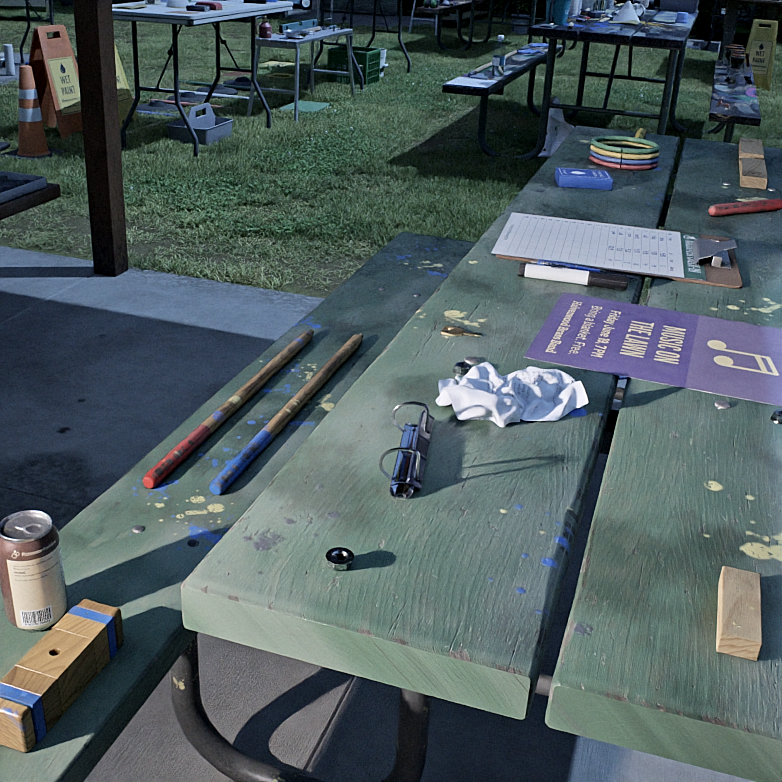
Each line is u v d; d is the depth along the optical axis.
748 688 0.562
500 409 0.839
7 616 1.024
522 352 0.996
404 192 4.522
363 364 1.698
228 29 10.938
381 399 0.883
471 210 4.168
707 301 1.165
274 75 7.743
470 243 2.377
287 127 5.714
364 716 1.550
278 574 0.640
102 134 3.132
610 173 1.767
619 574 0.658
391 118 6.181
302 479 0.750
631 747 0.562
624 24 5.008
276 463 1.377
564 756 1.492
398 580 0.641
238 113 6.115
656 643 0.595
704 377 0.960
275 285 3.343
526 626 0.604
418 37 10.561
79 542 1.182
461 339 1.019
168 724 1.512
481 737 1.520
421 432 0.809
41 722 0.890
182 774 1.425
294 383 1.616
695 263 1.278
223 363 2.744
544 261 1.245
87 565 1.141
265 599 0.616
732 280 1.232
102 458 2.239
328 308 1.934
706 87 8.425
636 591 0.642
